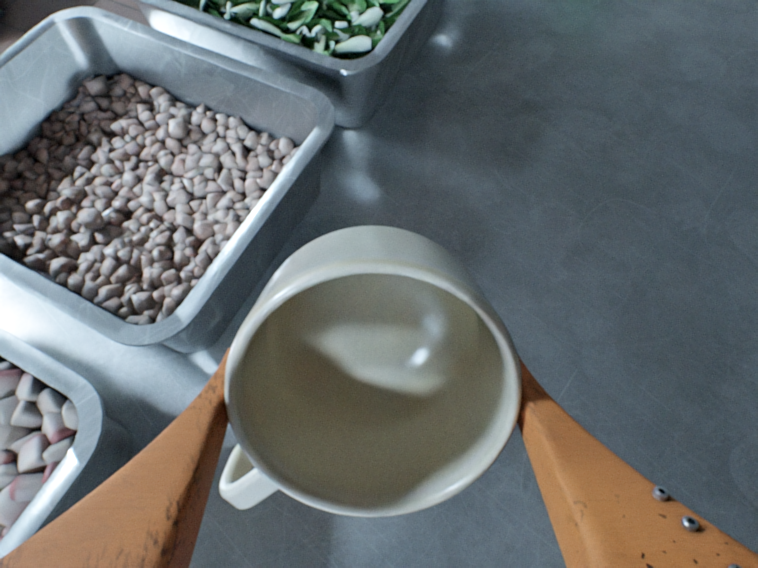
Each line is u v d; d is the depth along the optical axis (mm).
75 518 107
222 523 359
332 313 190
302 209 460
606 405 392
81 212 420
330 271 126
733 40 585
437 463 165
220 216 431
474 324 180
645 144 515
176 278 404
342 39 487
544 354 413
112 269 406
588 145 516
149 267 409
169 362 415
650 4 618
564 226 470
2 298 446
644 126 526
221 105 482
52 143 481
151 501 111
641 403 393
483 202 485
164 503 110
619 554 103
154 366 414
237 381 140
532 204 483
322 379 196
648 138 519
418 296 187
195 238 426
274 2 493
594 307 431
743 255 452
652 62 571
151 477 116
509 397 143
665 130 523
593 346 415
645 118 531
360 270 126
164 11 477
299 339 190
